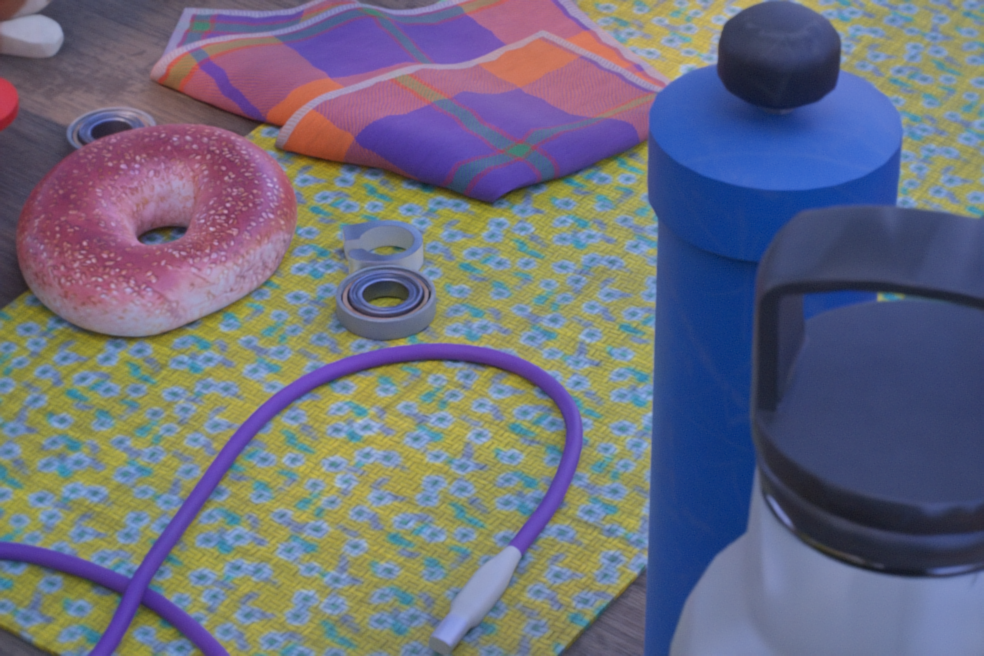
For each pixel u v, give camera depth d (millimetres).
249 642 708
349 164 900
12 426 785
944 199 879
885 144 551
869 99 561
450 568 732
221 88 924
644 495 756
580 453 768
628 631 713
